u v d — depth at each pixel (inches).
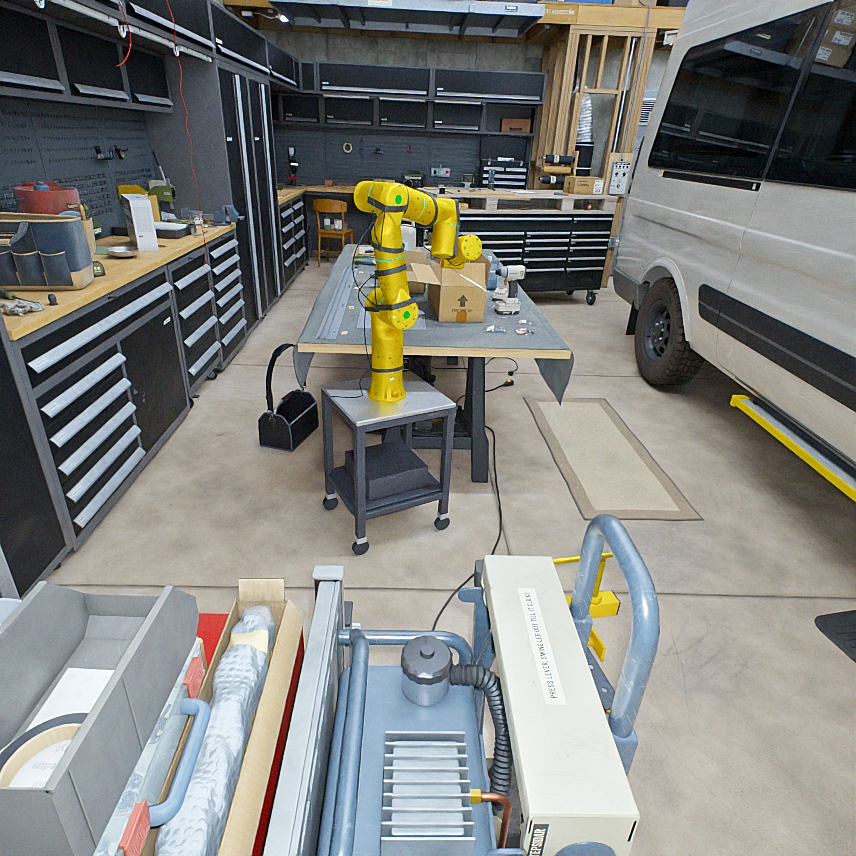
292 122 281.00
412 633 38.82
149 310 114.44
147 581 87.22
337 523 101.96
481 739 35.29
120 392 101.34
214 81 152.12
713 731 68.83
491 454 126.77
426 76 262.59
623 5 229.69
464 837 26.99
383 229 76.03
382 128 282.94
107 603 28.56
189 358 136.11
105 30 115.60
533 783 24.06
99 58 118.54
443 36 274.25
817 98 103.41
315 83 262.89
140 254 120.93
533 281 235.73
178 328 129.00
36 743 23.05
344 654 41.75
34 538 80.77
